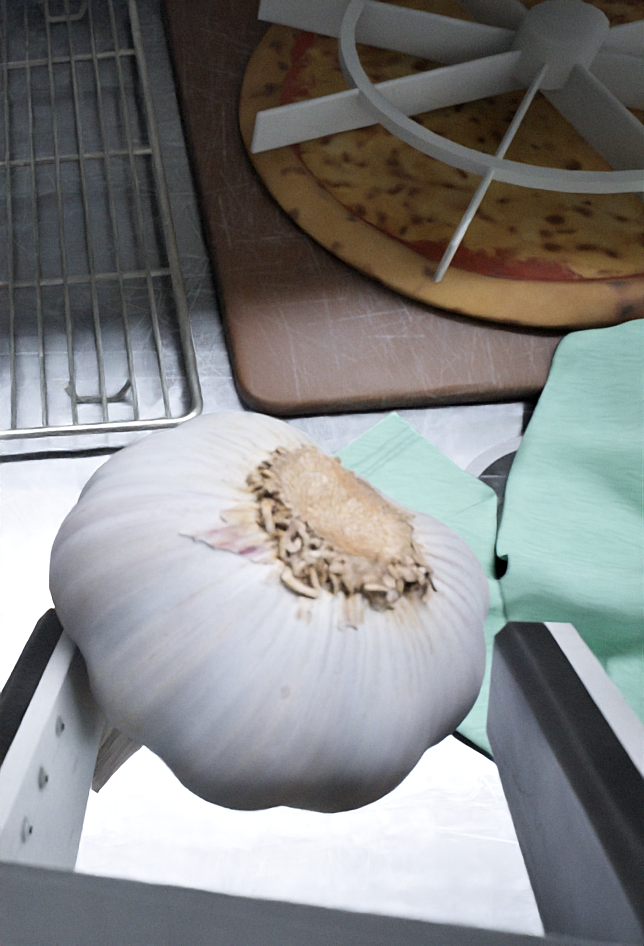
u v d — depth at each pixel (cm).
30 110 55.0
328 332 44.0
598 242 44.2
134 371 45.7
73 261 50.5
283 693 9.0
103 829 34.0
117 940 5.9
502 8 50.1
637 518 36.4
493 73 47.5
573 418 39.7
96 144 55.7
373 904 31.6
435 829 32.6
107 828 34.0
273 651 9.1
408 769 9.9
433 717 9.7
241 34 58.0
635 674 33.6
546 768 8.9
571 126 48.8
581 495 37.6
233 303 45.8
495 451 40.3
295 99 52.7
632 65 45.4
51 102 55.3
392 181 48.1
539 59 46.1
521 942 5.4
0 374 46.7
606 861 7.4
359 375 42.4
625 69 45.8
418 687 9.4
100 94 55.0
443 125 50.0
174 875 32.9
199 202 51.8
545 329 42.5
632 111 48.8
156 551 9.6
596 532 36.6
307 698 9.0
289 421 43.0
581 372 40.2
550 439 39.0
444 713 10.0
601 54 45.9
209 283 48.4
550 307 41.5
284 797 9.6
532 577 33.7
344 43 48.8
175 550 9.6
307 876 32.3
